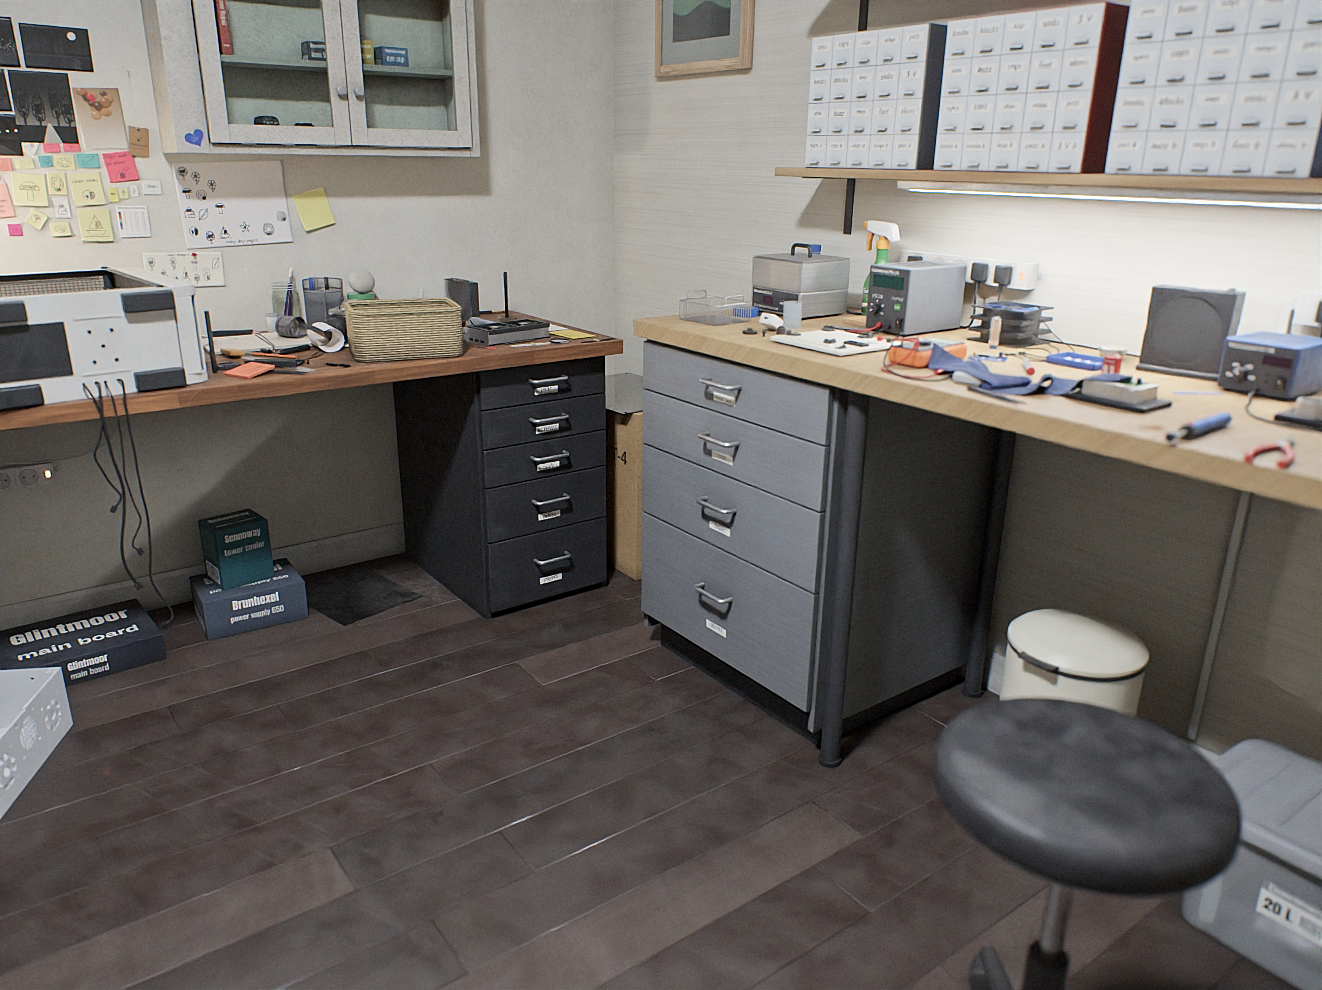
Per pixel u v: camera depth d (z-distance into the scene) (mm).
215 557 2585
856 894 1708
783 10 2520
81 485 2555
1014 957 1578
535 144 3055
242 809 1908
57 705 2160
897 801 1958
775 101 2602
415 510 2983
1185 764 1129
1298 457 1265
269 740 2134
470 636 2607
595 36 3077
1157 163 1668
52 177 2336
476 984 1512
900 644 2187
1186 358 1732
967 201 2187
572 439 2689
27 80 2257
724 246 2874
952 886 1731
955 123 1970
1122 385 1506
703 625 2304
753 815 1911
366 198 2791
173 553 2740
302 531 2946
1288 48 1486
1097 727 1201
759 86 2639
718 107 2784
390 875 1739
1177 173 1645
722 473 2139
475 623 2680
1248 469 1245
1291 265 1693
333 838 1831
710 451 2158
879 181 2374
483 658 2494
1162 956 1583
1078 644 1788
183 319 2028
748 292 2827
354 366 2266
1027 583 2247
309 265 2747
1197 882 996
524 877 1738
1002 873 1764
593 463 2754
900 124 2078
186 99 2305
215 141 2349
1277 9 1485
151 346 1997
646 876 1745
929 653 2267
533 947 1585
